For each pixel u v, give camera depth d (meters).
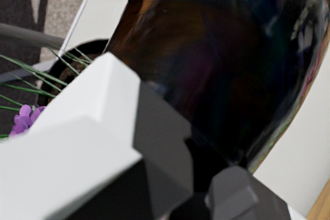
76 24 0.534
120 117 0.054
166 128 0.061
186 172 0.058
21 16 1.393
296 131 0.455
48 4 1.363
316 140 0.448
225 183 0.074
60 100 0.067
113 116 0.053
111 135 0.051
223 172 0.077
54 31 1.356
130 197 0.057
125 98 0.058
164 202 0.057
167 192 0.056
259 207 0.068
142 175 0.055
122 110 0.056
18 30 0.966
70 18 1.339
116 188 0.056
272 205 0.071
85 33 0.531
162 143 0.058
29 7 1.384
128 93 0.059
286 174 0.458
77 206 0.051
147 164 0.054
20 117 0.215
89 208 0.058
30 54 1.383
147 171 0.055
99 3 0.525
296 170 0.455
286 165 0.458
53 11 1.357
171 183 0.055
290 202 0.456
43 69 1.337
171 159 0.058
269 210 0.069
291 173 0.456
